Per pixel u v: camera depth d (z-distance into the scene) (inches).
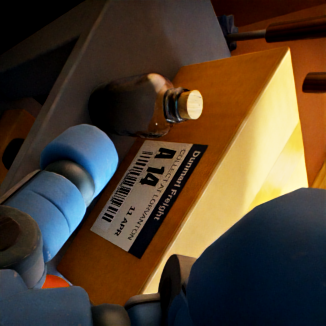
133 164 9.04
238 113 7.16
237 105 7.30
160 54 9.09
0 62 20.02
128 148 9.63
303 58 19.72
